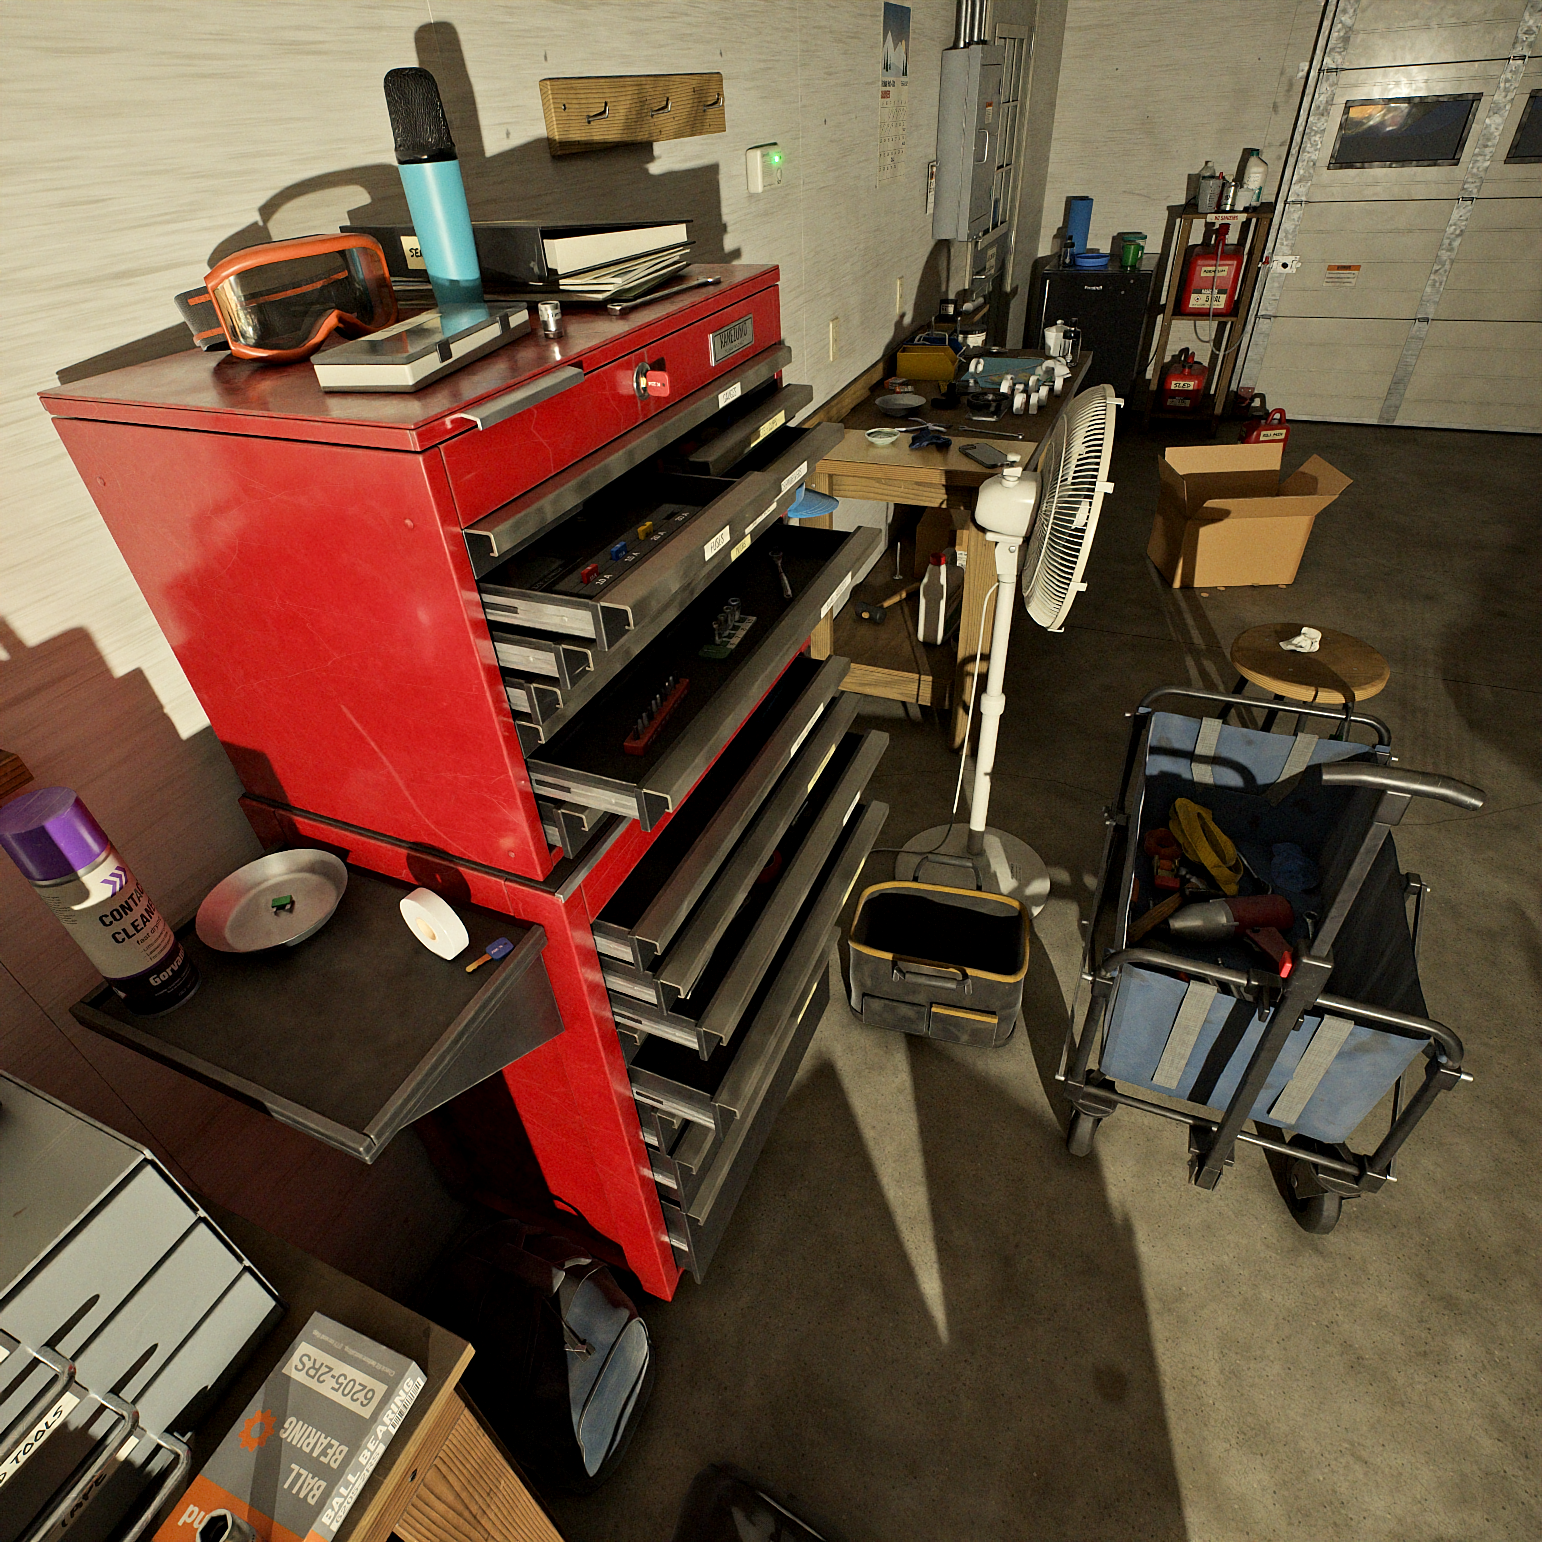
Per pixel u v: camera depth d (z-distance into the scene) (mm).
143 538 820
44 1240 532
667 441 880
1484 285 4431
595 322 858
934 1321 1516
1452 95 4098
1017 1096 1840
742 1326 1527
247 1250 768
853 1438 1392
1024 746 2793
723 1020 977
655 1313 1552
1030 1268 1574
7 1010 878
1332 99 4269
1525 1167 1663
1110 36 4503
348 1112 762
